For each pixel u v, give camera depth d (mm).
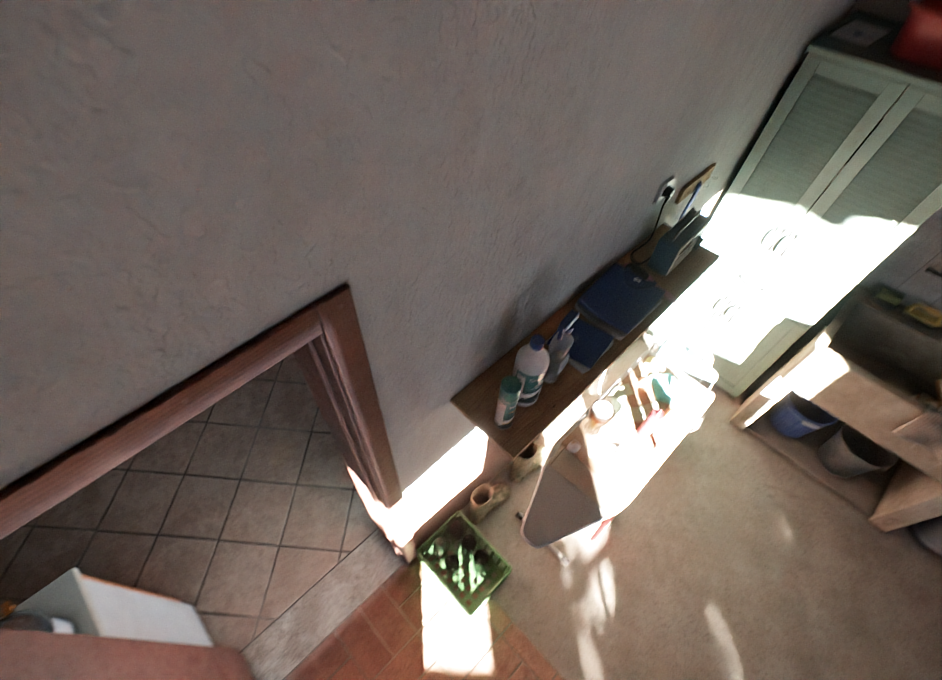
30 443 543
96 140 412
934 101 1629
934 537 2438
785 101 1925
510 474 2687
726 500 2660
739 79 1515
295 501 2603
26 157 388
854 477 2723
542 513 1739
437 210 816
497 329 1348
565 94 874
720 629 2287
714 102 1480
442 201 811
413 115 648
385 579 2383
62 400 538
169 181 475
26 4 339
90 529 2494
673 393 2037
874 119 1762
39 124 381
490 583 2372
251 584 2354
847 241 2051
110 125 413
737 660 2215
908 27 1638
